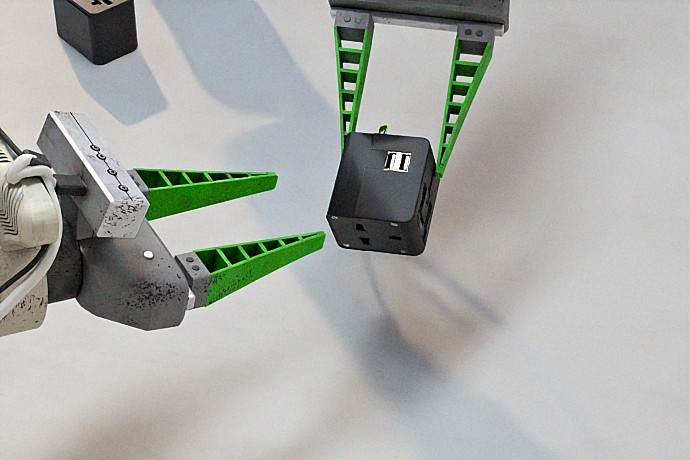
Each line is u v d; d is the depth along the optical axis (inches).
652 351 40.13
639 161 46.41
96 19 48.47
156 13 52.25
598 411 38.44
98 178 30.75
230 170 45.67
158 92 48.68
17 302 30.08
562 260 42.84
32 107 47.92
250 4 52.82
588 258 42.93
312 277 42.08
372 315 40.97
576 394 38.88
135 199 30.68
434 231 43.69
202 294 33.01
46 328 40.33
